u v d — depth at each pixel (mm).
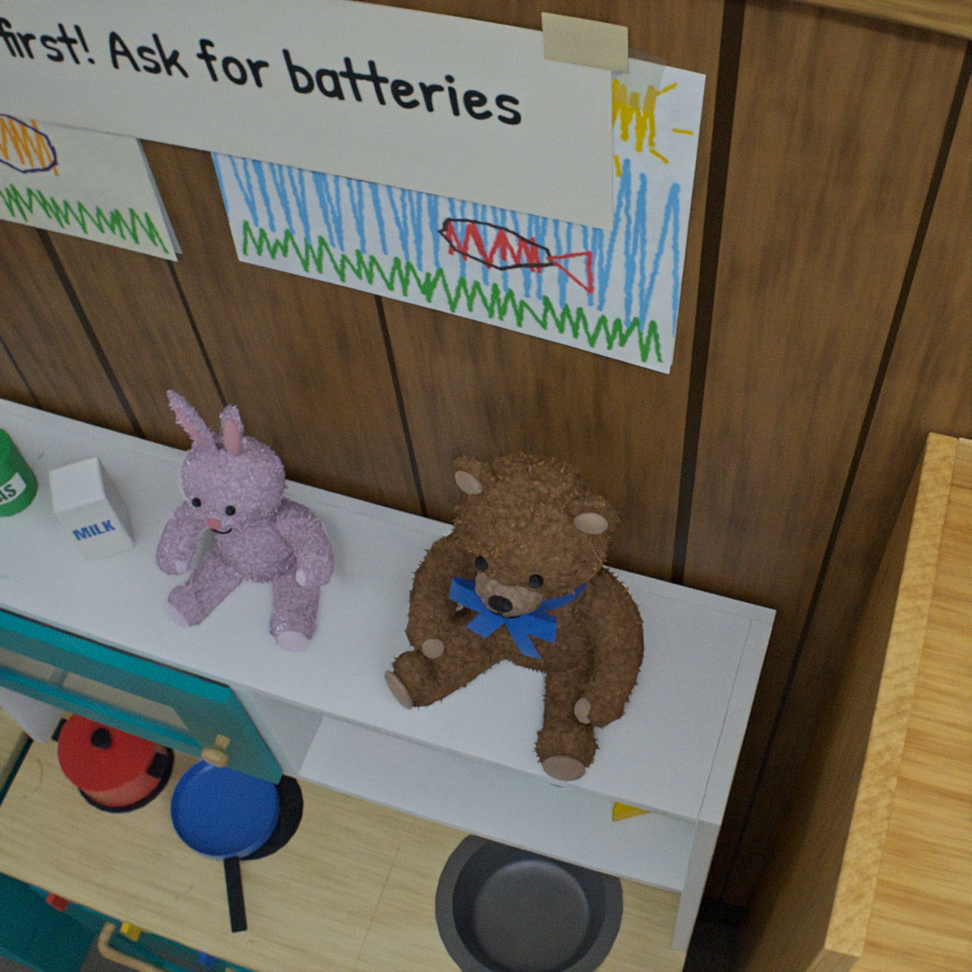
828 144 579
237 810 1231
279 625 871
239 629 907
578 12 557
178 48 632
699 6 537
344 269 751
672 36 554
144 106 676
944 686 675
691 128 593
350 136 653
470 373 808
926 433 730
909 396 708
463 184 660
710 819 841
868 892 571
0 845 1199
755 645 916
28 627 914
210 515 824
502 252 699
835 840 645
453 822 1023
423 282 740
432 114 625
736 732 877
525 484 748
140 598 918
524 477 751
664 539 909
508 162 638
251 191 716
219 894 1187
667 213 642
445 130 632
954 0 486
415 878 1208
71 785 1241
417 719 874
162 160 718
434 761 1052
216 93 653
